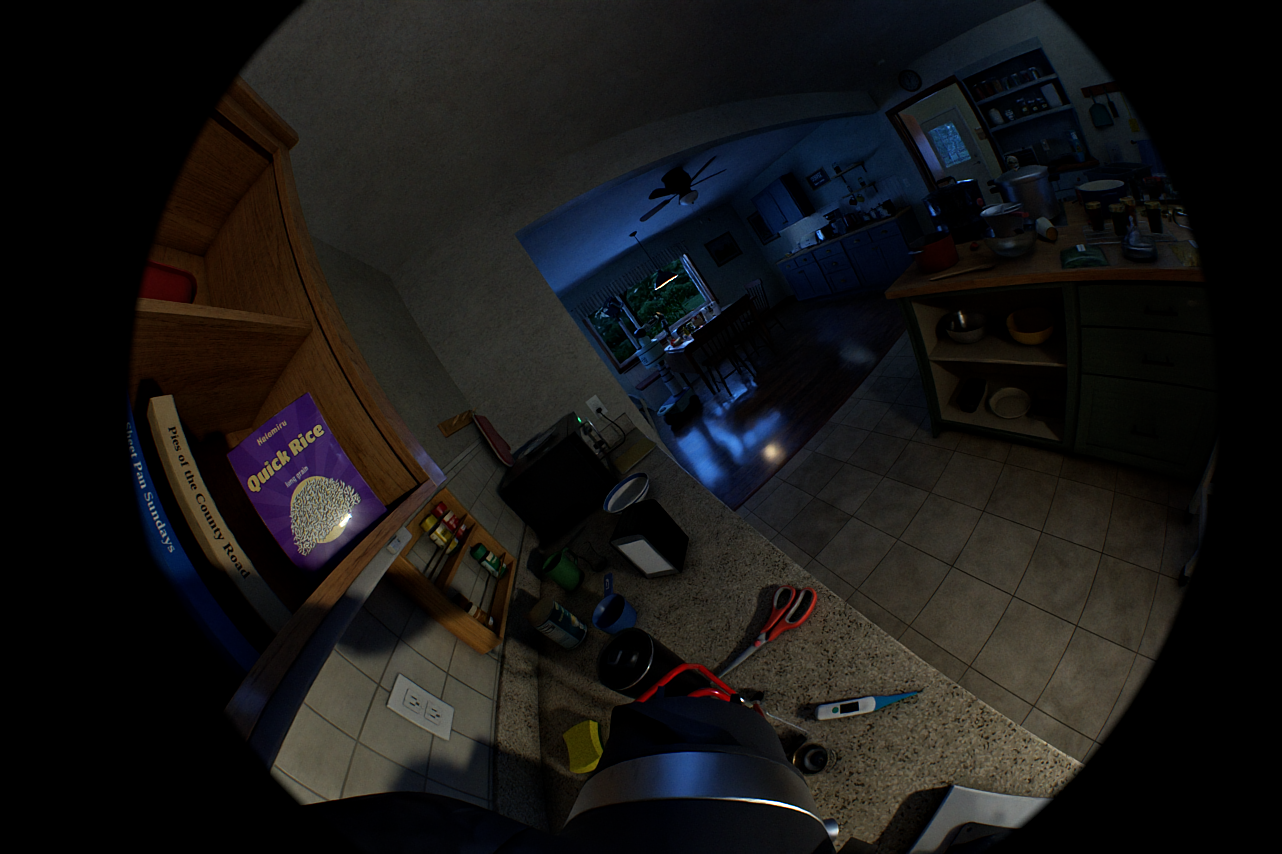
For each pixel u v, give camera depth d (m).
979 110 1.177
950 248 0.914
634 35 0.704
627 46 0.758
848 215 3.558
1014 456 0.938
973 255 0.885
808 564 1.354
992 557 0.736
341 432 0.291
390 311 1.026
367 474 0.310
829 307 4.333
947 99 2.444
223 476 0.127
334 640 0.105
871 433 1.812
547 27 0.495
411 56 0.309
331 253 0.658
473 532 0.659
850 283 4.018
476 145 0.873
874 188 3.081
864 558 1.180
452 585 0.530
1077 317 0.455
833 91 1.938
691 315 5.761
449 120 0.650
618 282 5.070
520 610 0.667
